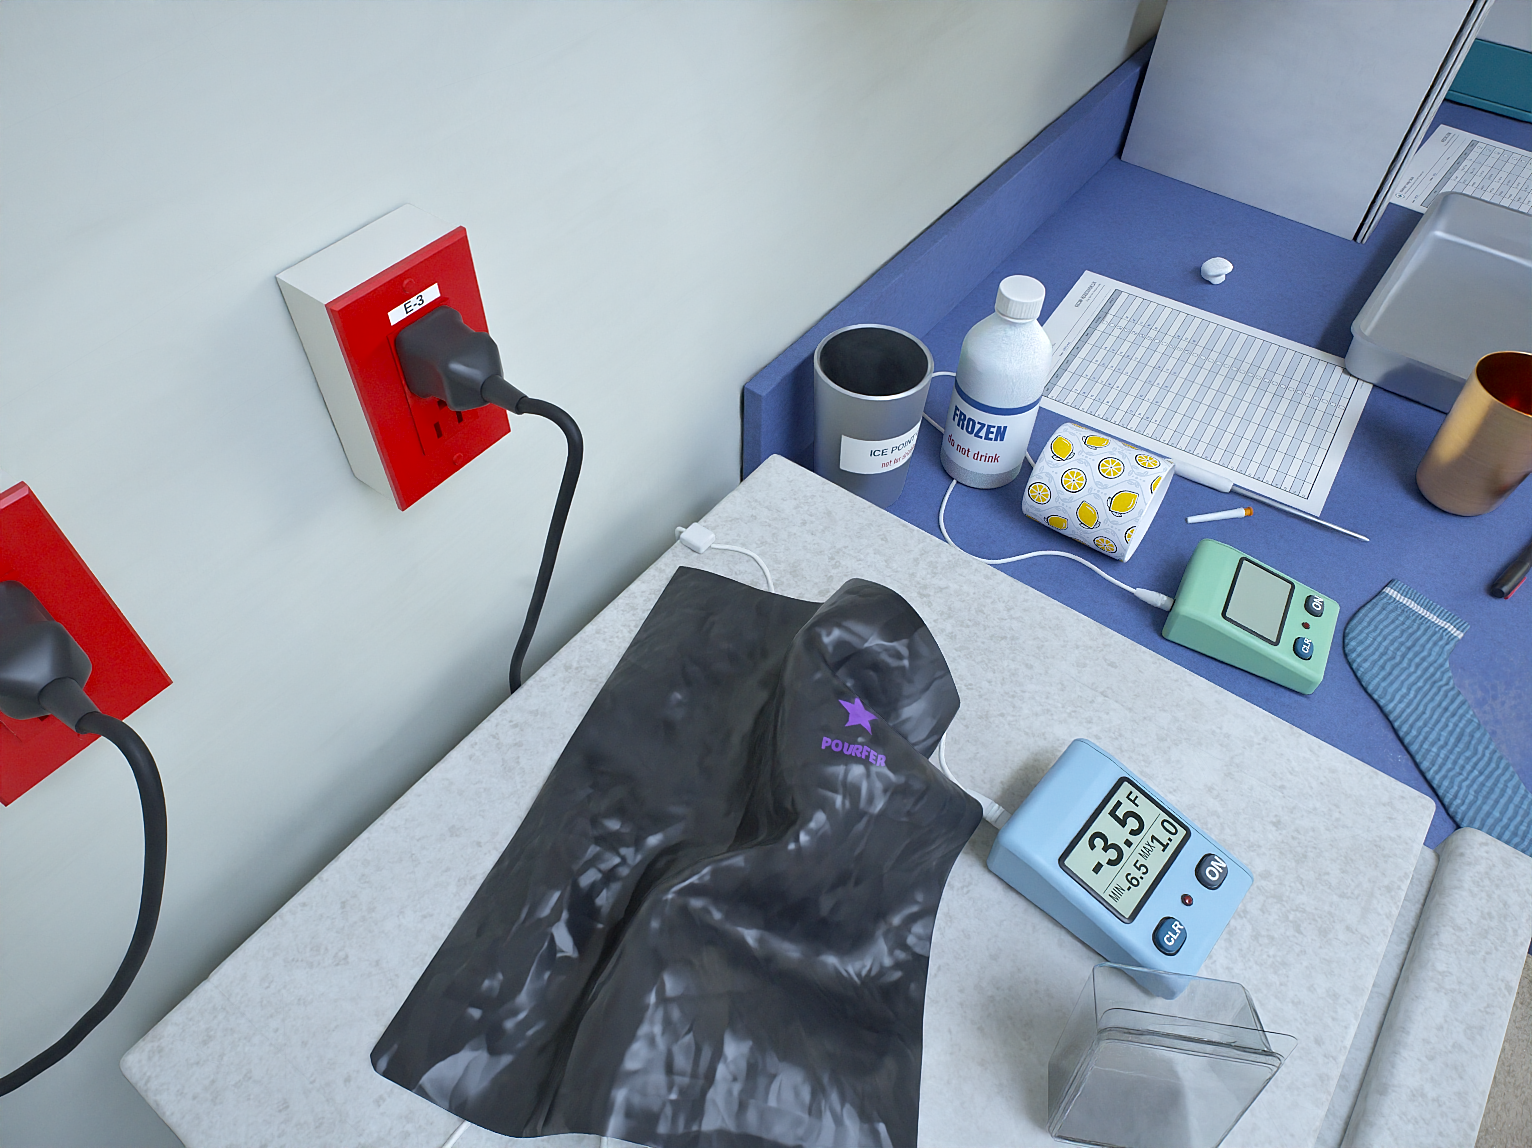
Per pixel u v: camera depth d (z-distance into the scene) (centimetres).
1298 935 50.8
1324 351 96.0
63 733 39.2
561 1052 44.4
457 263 44.0
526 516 63.3
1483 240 106.3
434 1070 45.9
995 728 58.1
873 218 82.0
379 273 41.5
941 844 50.5
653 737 56.8
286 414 45.3
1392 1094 46.4
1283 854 53.5
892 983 48.9
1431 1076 46.9
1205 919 48.6
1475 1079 46.8
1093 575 78.4
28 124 32.3
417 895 51.6
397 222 44.0
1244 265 104.8
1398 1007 49.3
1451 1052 47.5
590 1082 41.4
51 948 48.9
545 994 48.2
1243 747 57.5
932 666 54.5
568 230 54.3
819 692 49.8
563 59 48.5
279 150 39.3
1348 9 95.9
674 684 58.8
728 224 66.0
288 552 49.2
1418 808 55.2
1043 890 49.7
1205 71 106.7
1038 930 50.8
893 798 48.6
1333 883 52.5
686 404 72.3
